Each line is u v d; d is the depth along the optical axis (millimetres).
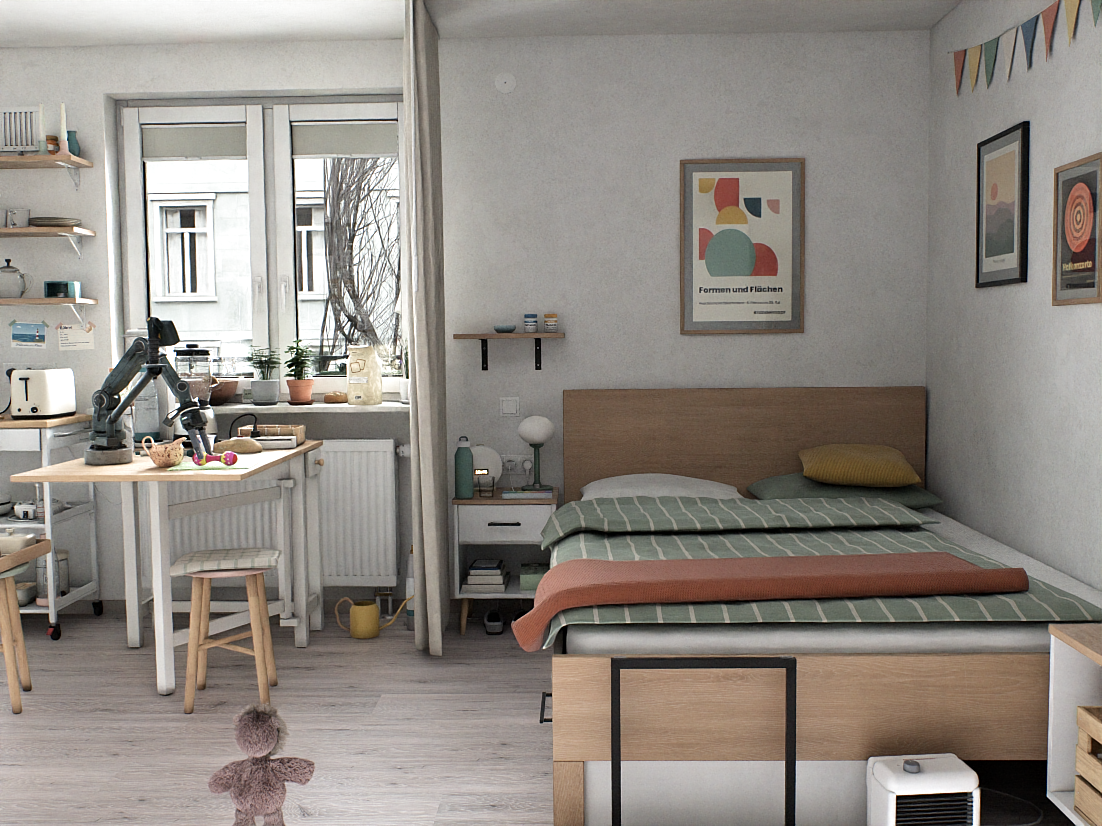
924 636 2464
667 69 4402
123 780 2853
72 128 4483
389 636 4222
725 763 2480
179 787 2806
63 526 4601
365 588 4585
